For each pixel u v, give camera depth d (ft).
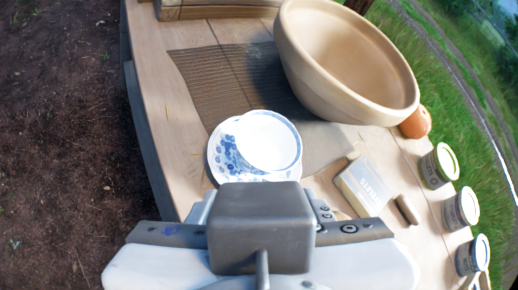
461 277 1.271
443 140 7.374
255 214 0.246
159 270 0.250
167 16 1.536
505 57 17.332
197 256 0.284
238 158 1.095
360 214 1.265
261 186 0.323
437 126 7.296
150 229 0.345
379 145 1.614
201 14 1.646
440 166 1.448
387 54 1.614
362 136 1.598
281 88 1.569
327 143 1.461
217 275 0.249
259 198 0.285
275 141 1.214
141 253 0.280
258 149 1.226
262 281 0.181
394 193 1.448
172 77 1.354
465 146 7.557
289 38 1.137
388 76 1.594
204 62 1.477
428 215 1.458
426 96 8.063
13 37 3.840
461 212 1.337
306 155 1.370
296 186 0.319
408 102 1.345
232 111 1.365
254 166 1.028
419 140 1.826
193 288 0.230
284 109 1.485
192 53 1.490
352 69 1.741
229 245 0.239
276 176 1.224
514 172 10.070
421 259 1.257
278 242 0.238
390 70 1.591
